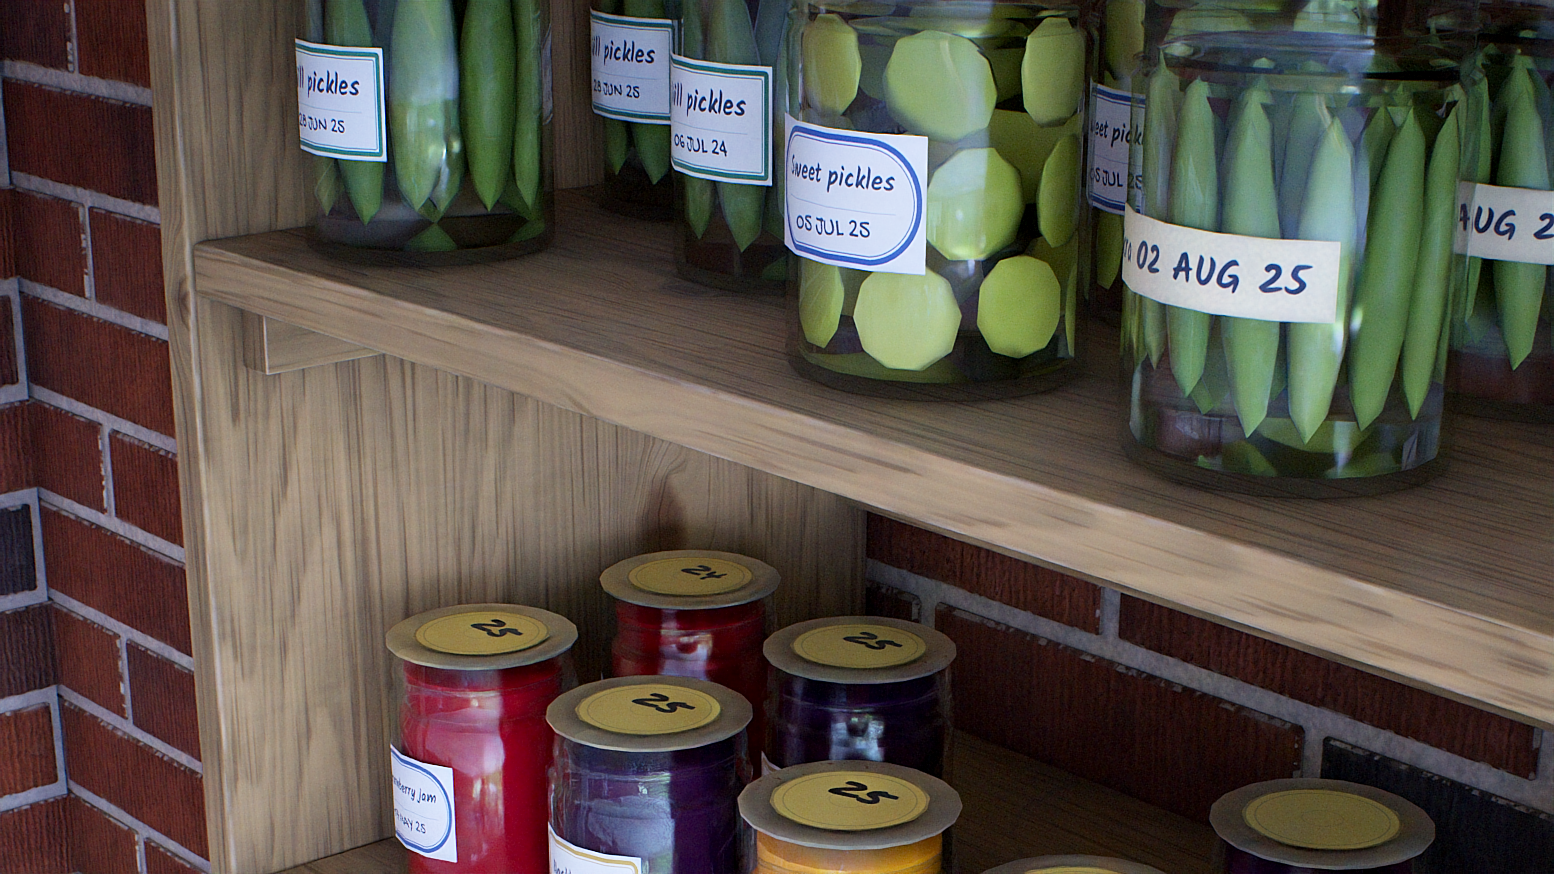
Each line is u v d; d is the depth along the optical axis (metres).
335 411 1.014
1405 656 0.609
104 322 1.711
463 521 1.069
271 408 0.994
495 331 0.831
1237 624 1.051
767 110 0.848
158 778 1.814
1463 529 0.651
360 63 0.883
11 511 1.829
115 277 1.683
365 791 1.075
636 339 0.817
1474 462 0.707
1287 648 1.069
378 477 1.036
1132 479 0.685
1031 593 1.164
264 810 1.045
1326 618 0.623
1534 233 0.721
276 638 1.026
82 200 1.698
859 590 1.229
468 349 0.843
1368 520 0.656
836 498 1.203
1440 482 0.688
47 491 1.836
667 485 1.135
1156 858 1.081
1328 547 0.635
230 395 0.981
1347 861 0.825
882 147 0.724
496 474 1.073
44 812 1.915
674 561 1.086
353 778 1.070
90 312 1.727
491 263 0.919
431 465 1.051
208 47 0.933
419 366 1.033
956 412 0.743
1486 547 0.638
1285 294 0.648
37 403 1.807
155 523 1.726
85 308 1.730
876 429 0.725
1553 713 0.583
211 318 0.966
